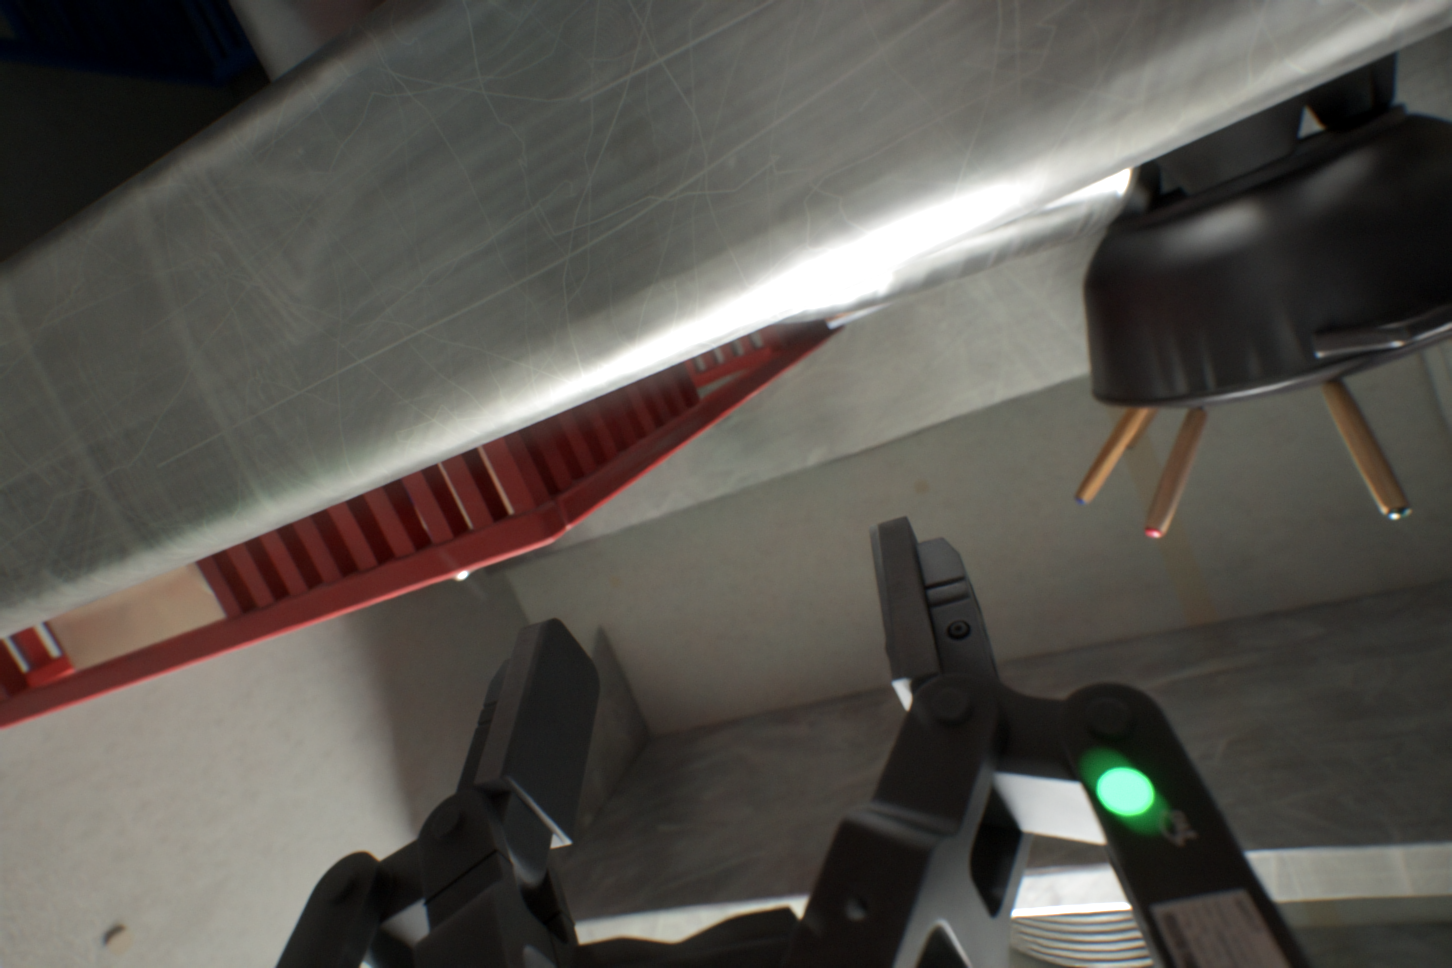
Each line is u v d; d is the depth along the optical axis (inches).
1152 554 35.38
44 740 27.24
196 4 34.68
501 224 6.71
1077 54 5.19
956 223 5.88
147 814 28.90
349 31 6.89
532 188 6.54
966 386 33.33
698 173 6.09
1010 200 5.74
